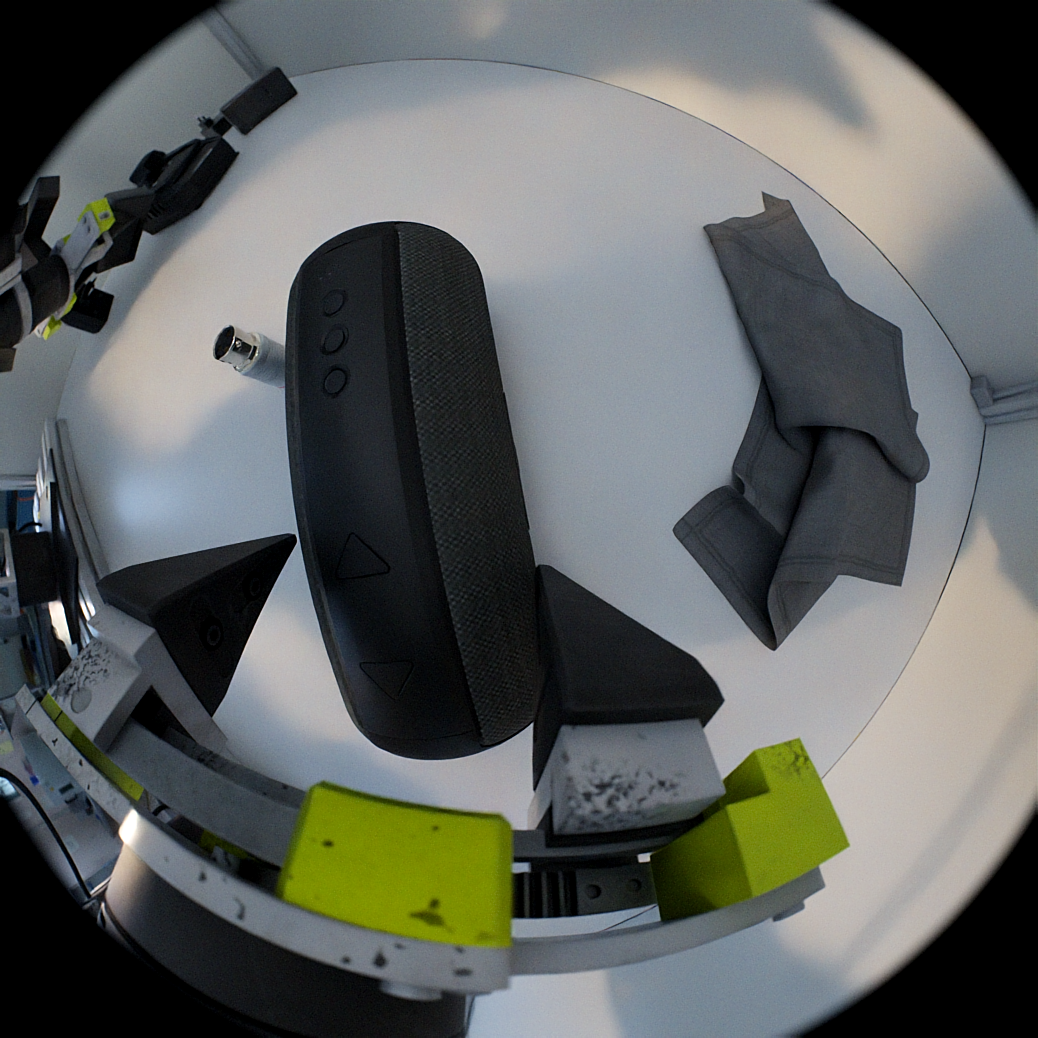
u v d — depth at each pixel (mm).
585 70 130
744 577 144
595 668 53
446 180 151
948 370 122
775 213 129
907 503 131
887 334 128
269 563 86
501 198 148
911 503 131
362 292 78
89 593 152
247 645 170
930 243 79
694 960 83
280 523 164
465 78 146
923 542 131
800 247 127
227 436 167
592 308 147
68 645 160
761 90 78
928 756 76
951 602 117
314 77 159
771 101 82
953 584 121
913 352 126
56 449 175
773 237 131
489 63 143
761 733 145
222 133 167
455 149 149
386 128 153
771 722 145
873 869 54
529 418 151
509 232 149
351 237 78
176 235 176
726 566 144
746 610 144
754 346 131
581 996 92
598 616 73
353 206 156
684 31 60
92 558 176
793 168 123
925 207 62
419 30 105
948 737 70
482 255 151
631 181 141
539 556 153
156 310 177
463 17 89
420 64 148
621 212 143
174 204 146
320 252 79
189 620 52
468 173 149
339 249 77
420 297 84
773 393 130
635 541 149
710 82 94
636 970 99
